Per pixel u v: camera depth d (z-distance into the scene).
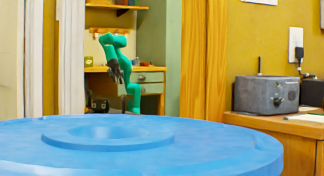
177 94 5.059
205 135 1.037
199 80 1.370
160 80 4.824
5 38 2.762
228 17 1.402
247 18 1.448
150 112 5.177
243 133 1.053
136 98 3.803
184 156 0.830
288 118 1.249
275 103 1.313
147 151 0.866
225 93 1.415
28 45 2.518
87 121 1.204
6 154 0.803
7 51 2.734
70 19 2.459
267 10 1.498
